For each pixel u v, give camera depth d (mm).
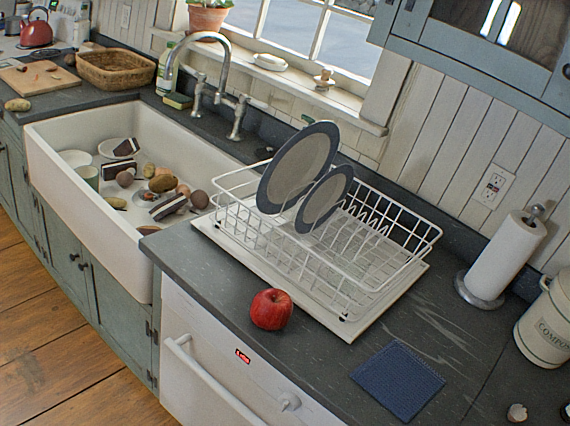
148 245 873
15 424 1199
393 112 1082
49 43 1836
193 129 1383
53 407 1324
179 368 1090
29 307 1640
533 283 972
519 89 582
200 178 1431
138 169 1499
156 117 1471
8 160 1571
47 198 1261
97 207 992
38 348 1498
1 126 1489
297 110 1281
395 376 730
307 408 760
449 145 1008
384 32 688
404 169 1117
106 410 1377
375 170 1178
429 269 1020
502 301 960
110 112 1448
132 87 1518
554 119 562
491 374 778
